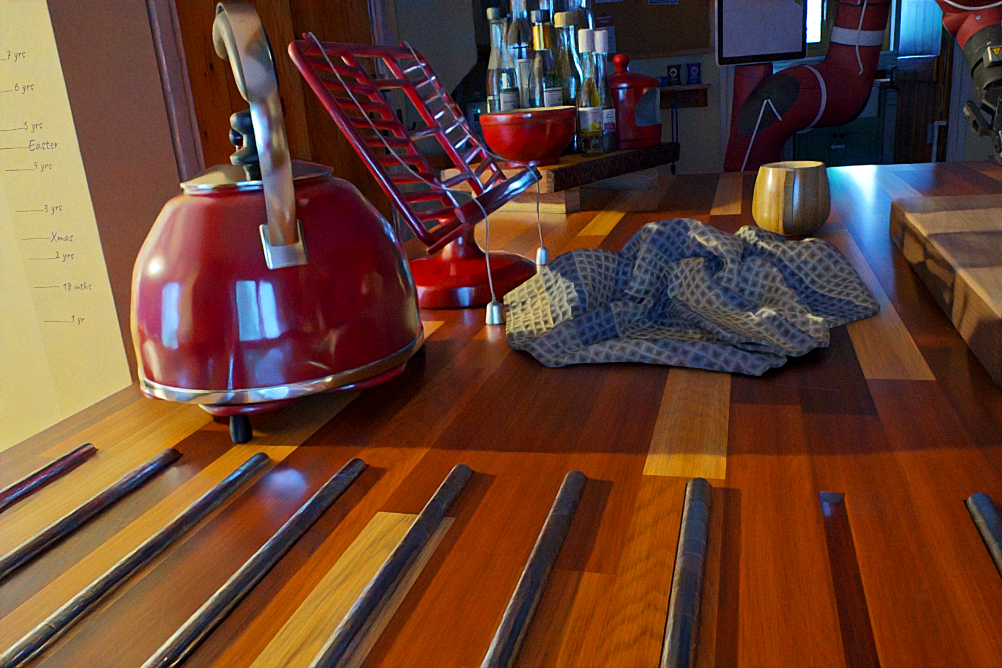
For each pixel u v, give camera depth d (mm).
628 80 1389
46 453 518
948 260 633
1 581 376
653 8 4231
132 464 491
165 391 520
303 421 535
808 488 400
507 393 554
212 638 324
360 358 526
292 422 535
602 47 1338
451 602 334
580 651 299
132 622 338
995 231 710
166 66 1613
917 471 407
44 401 1630
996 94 1311
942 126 4091
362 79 747
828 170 1519
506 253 852
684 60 4280
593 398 534
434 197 737
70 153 1436
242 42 468
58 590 365
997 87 1314
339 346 514
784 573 335
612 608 322
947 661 280
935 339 590
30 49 1395
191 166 1687
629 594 330
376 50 811
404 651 307
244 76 461
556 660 296
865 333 615
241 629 328
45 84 1408
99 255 1485
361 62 2464
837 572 342
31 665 316
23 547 394
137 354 542
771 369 558
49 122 1429
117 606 350
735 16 1714
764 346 552
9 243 1534
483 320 732
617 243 1018
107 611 347
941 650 285
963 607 306
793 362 568
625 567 348
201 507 421
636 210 1251
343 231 526
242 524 410
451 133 2760
